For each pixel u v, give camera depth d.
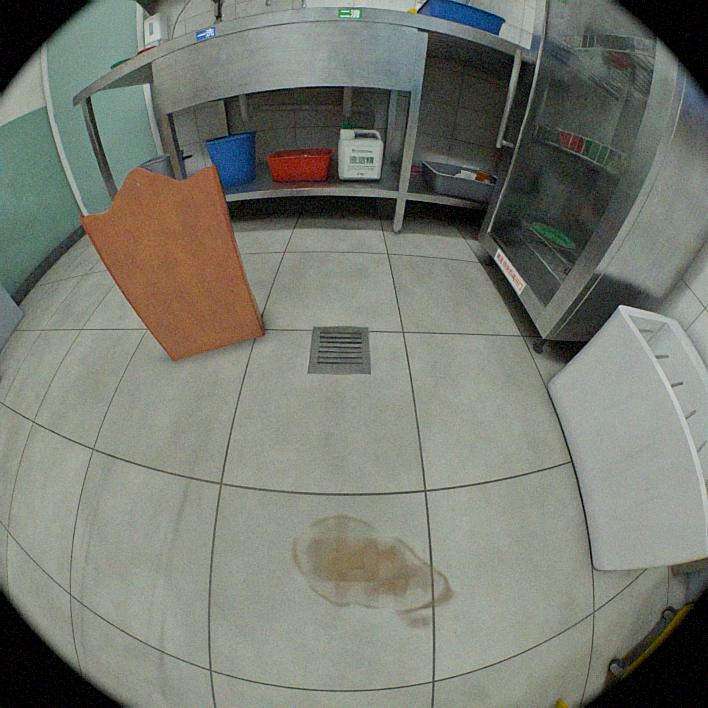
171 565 0.282
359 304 0.727
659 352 0.368
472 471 0.438
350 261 0.869
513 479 0.421
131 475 0.376
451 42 0.494
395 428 0.498
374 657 0.214
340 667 0.199
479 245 1.029
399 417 0.513
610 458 0.321
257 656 0.198
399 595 0.293
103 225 0.273
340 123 1.059
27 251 0.728
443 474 0.436
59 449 0.357
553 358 0.629
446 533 0.363
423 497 0.409
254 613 0.256
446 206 1.328
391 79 0.522
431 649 0.218
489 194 0.861
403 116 1.019
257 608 0.263
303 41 0.412
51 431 0.378
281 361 0.591
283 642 0.225
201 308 0.497
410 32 0.385
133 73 0.407
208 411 0.495
